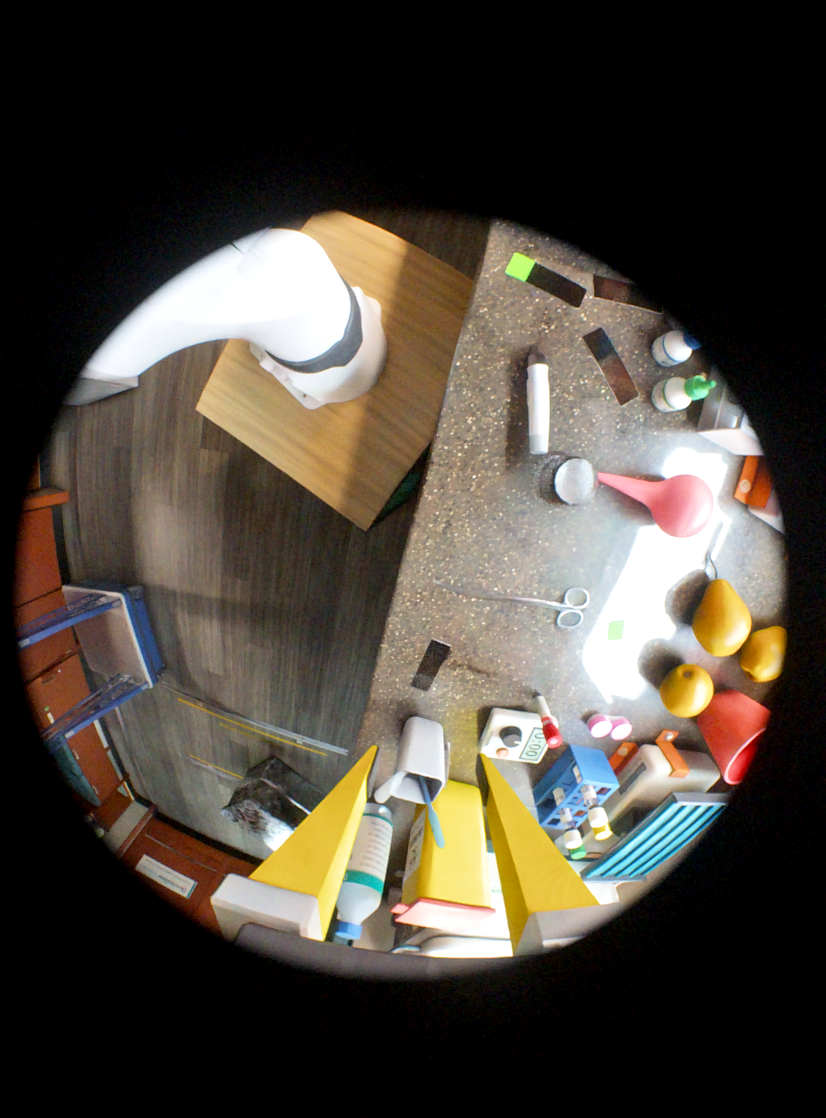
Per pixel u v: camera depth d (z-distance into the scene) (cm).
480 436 27.2
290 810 166.3
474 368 25.0
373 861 39.4
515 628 33.8
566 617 32.5
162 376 108.1
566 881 7.3
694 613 28.9
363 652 144.8
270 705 166.8
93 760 195.5
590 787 33.3
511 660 35.3
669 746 35.9
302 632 145.3
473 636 34.8
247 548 133.1
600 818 29.0
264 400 43.9
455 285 34.7
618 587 30.5
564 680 35.4
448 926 29.7
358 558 128.2
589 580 30.7
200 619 151.7
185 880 210.8
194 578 142.9
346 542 126.3
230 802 168.0
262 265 17.5
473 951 30.7
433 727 38.5
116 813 226.8
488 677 36.5
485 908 27.0
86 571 153.5
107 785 211.6
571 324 22.2
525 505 28.9
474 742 40.7
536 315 22.4
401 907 28.3
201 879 218.1
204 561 138.6
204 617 150.8
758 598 28.0
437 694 38.4
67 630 156.3
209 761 200.3
